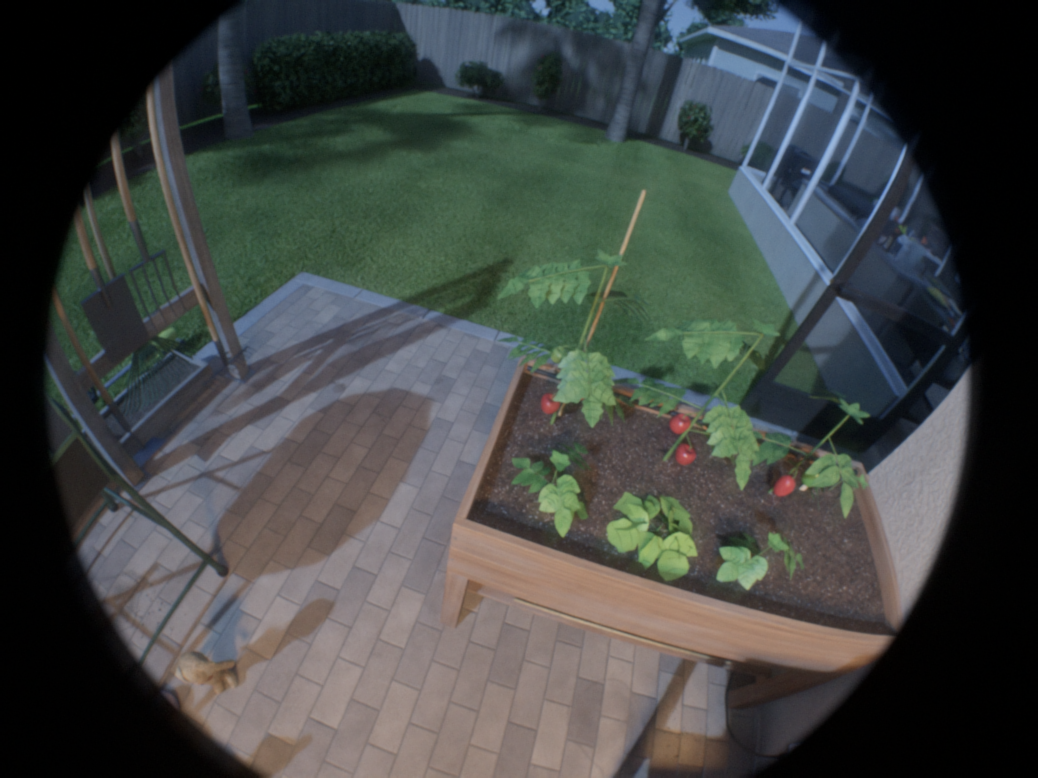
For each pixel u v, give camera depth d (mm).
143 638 1113
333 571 1438
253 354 1941
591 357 882
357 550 1510
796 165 4975
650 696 1293
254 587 1339
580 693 1277
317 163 4338
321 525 1553
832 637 759
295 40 5544
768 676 1167
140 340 1346
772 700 1133
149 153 4165
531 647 1366
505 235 3701
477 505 932
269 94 5494
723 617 801
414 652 1295
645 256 3860
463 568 975
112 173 3690
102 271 2432
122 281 1203
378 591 1418
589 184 5295
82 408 1173
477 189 4431
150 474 1540
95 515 1273
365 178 4183
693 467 1114
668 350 2782
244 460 1687
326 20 6773
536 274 783
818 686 1055
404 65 8385
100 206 3123
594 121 9159
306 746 1035
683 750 1170
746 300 3569
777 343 3143
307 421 1893
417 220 3640
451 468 1843
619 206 4807
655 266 3717
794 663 891
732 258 4265
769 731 1159
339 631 1298
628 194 5233
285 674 1169
